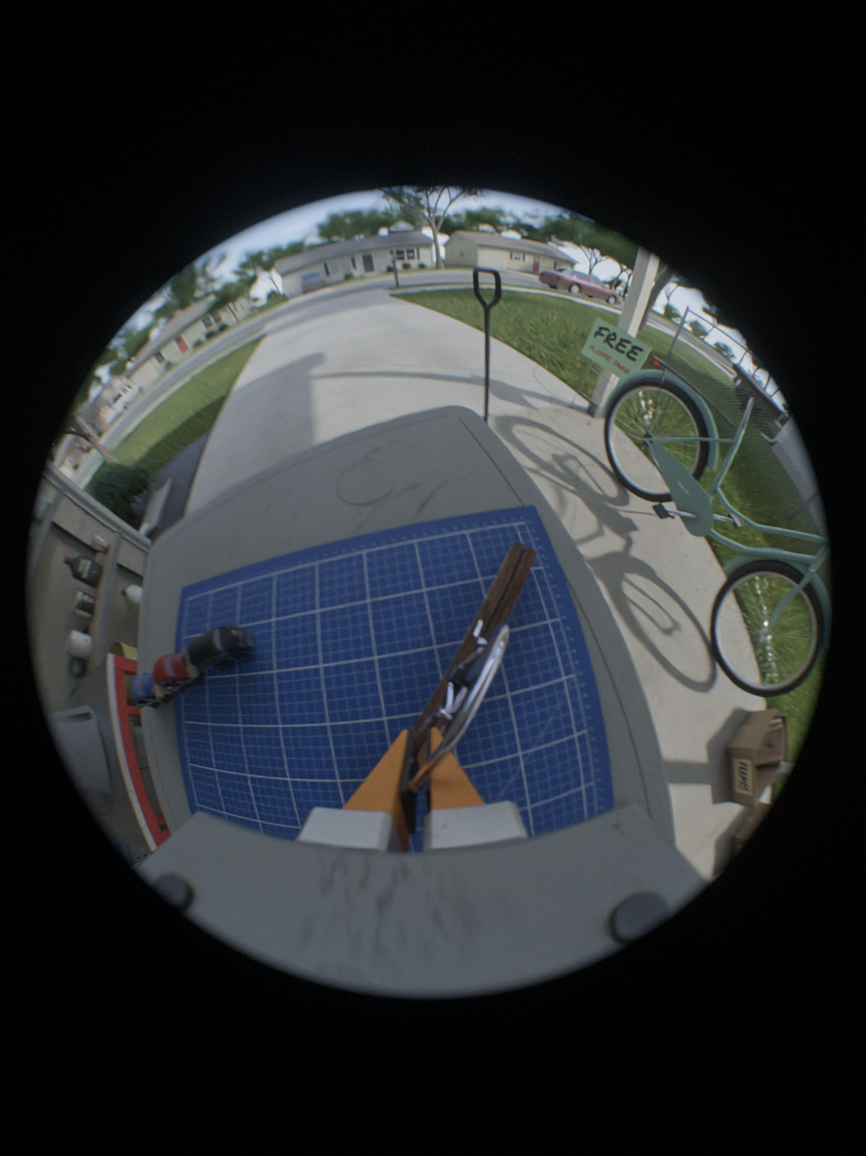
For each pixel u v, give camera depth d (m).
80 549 0.542
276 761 0.179
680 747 0.687
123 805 0.138
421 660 0.206
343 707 0.196
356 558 0.242
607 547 1.039
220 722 0.191
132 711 0.408
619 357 0.886
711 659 0.796
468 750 0.179
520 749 0.175
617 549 1.033
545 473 1.205
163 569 0.269
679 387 0.579
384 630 0.216
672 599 0.926
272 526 0.269
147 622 0.240
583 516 1.103
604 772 0.159
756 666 0.715
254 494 0.294
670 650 0.848
